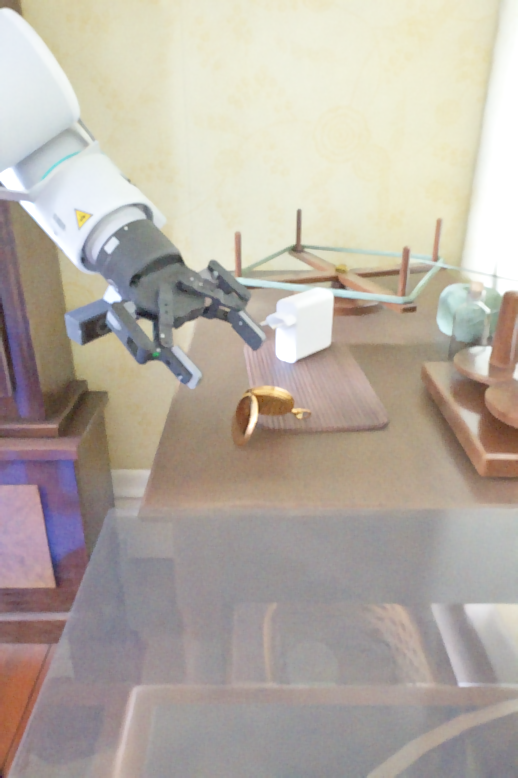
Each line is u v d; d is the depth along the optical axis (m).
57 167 0.570
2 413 1.068
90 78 1.047
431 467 0.509
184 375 0.534
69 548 1.145
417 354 0.745
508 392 0.523
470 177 1.115
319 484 0.486
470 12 1.006
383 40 1.022
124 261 0.560
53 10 1.005
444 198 1.130
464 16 1.008
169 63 1.037
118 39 1.022
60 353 1.150
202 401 0.625
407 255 0.755
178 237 1.161
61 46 1.027
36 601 1.201
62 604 1.205
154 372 1.282
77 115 0.554
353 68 1.040
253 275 1.105
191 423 0.581
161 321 0.545
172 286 0.580
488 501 0.465
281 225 1.151
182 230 1.155
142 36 1.020
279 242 1.165
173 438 0.554
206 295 0.585
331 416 0.585
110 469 1.329
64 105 0.530
